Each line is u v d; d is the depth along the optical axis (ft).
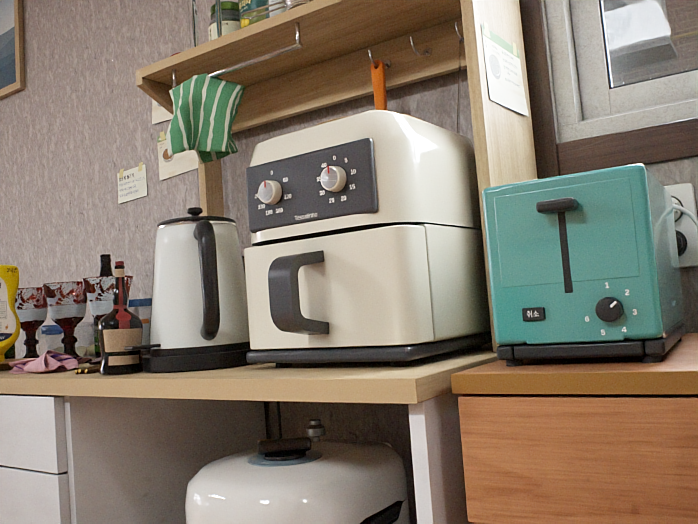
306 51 3.952
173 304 3.124
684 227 3.072
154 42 5.186
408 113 3.931
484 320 2.942
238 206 4.660
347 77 4.031
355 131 2.592
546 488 1.993
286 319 2.511
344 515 2.716
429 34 3.731
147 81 4.190
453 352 3.005
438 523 2.187
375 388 2.207
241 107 4.503
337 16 3.502
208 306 2.919
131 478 3.497
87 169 5.624
